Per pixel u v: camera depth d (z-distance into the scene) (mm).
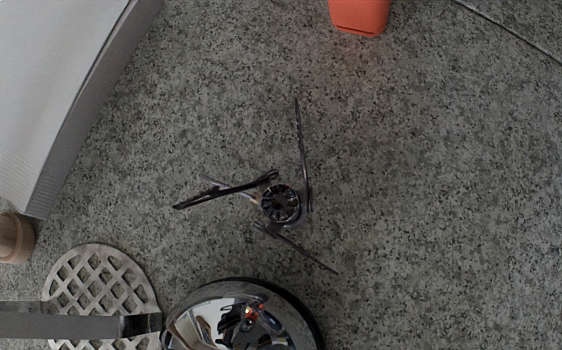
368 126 243
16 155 251
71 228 264
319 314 227
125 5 259
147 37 283
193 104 265
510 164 224
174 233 251
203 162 256
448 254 221
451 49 243
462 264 218
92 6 264
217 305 198
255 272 238
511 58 235
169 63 275
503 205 220
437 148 233
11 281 266
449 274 219
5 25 281
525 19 238
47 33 268
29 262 266
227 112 260
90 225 262
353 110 246
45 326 172
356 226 233
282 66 260
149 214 256
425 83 242
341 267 230
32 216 255
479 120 232
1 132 258
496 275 213
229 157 254
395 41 250
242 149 253
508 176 222
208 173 254
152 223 254
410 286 221
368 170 238
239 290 206
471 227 221
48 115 252
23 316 166
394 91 244
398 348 215
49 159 250
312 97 252
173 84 271
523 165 222
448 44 244
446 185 228
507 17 240
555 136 221
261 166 249
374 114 244
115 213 260
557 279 205
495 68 236
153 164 262
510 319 207
